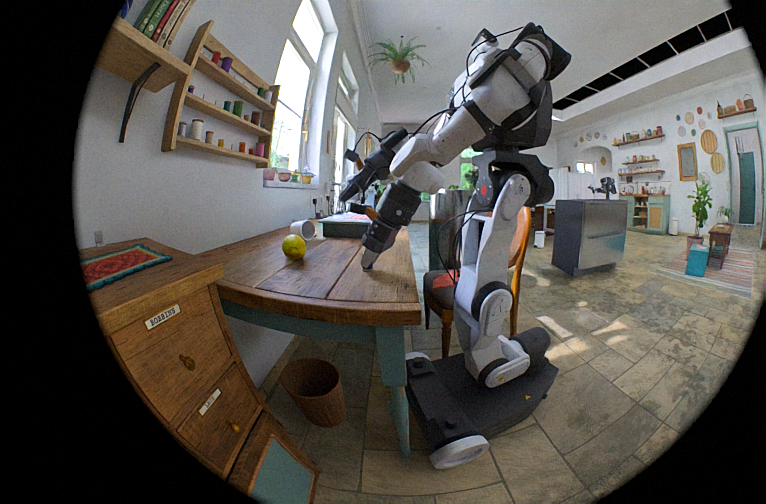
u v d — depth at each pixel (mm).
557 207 2500
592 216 1905
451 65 3410
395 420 354
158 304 85
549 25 2045
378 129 6028
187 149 385
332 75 1776
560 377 703
